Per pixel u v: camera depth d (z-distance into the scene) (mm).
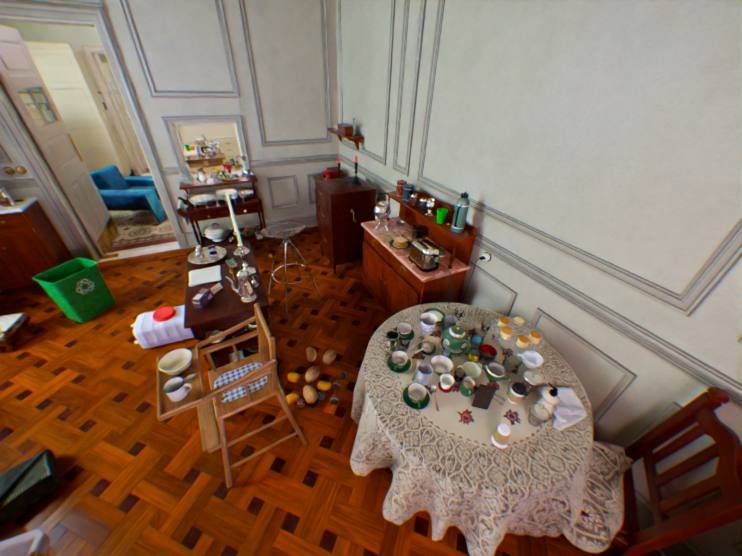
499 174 1945
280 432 2026
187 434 2000
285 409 1750
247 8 3125
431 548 1546
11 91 2796
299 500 1706
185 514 1640
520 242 1920
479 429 1318
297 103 3788
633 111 1265
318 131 4077
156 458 1872
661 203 1251
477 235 2224
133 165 6610
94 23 2720
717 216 1116
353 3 3072
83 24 2744
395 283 2585
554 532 1409
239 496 1715
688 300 1239
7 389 2245
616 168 1365
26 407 2131
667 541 1113
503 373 1523
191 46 3089
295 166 4186
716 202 1110
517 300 2049
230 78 3360
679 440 1239
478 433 1303
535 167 1713
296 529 1598
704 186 1128
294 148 4055
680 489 1429
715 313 1181
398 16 2486
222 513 1648
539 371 1589
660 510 1184
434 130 2409
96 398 2202
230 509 1664
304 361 2531
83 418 2074
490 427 1327
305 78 3684
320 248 4178
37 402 2165
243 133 3678
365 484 1781
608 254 1476
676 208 1213
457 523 1439
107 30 2766
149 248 4062
